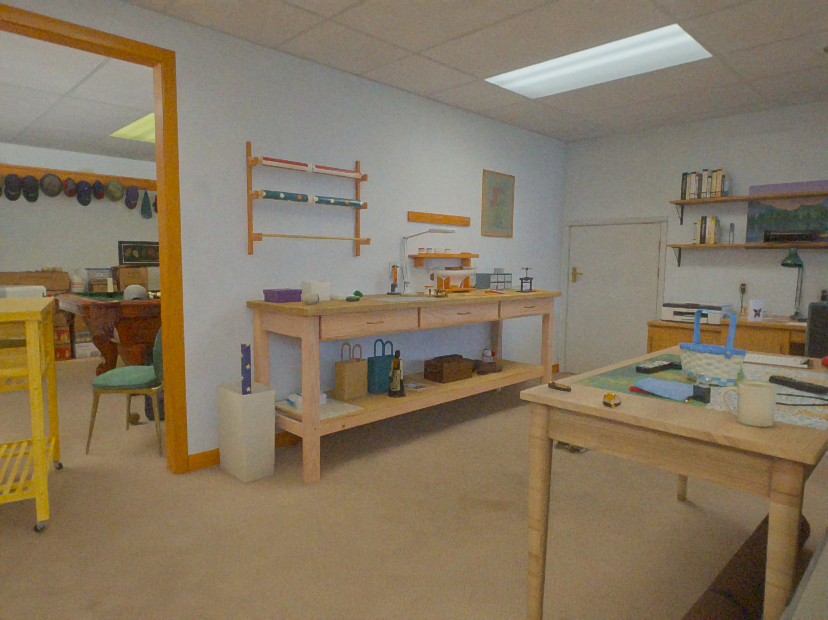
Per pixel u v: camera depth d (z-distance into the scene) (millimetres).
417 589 1855
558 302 5449
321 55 3112
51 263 6007
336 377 3221
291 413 2916
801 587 575
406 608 1753
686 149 4537
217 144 2840
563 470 2923
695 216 4519
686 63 3172
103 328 4097
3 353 2415
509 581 1907
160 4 2505
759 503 2547
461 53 3061
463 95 3839
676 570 1986
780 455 1143
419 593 1833
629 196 4904
